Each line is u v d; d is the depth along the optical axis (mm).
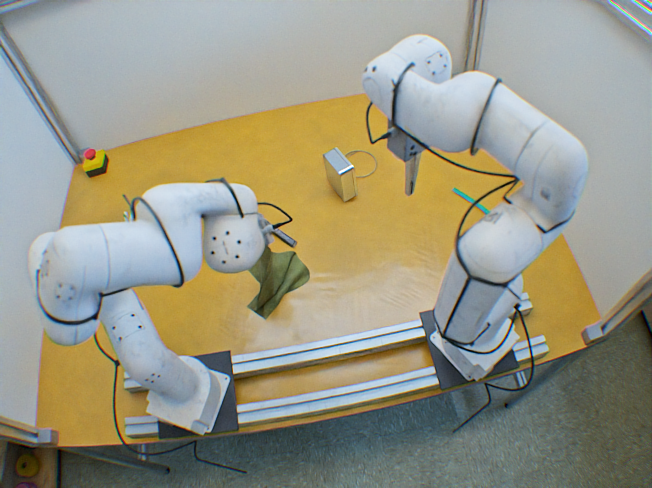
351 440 1545
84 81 1140
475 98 448
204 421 783
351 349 897
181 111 1331
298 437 1567
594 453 1376
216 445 1566
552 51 884
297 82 1329
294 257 1074
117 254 447
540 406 1526
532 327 921
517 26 1004
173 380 691
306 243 1100
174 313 1020
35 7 902
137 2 983
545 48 910
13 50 953
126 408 893
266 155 1283
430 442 1510
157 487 1472
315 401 849
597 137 808
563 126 936
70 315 448
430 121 461
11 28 926
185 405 772
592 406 1485
